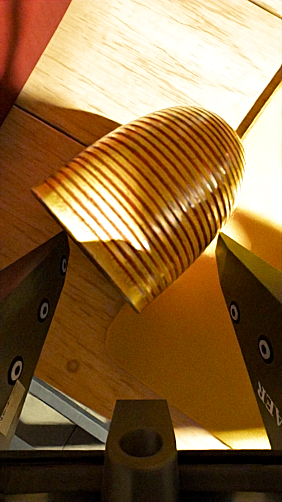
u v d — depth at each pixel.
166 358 0.155
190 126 0.109
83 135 0.166
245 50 0.172
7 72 0.150
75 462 0.060
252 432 0.153
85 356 0.158
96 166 0.102
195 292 0.158
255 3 0.175
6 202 0.163
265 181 0.163
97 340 0.159
